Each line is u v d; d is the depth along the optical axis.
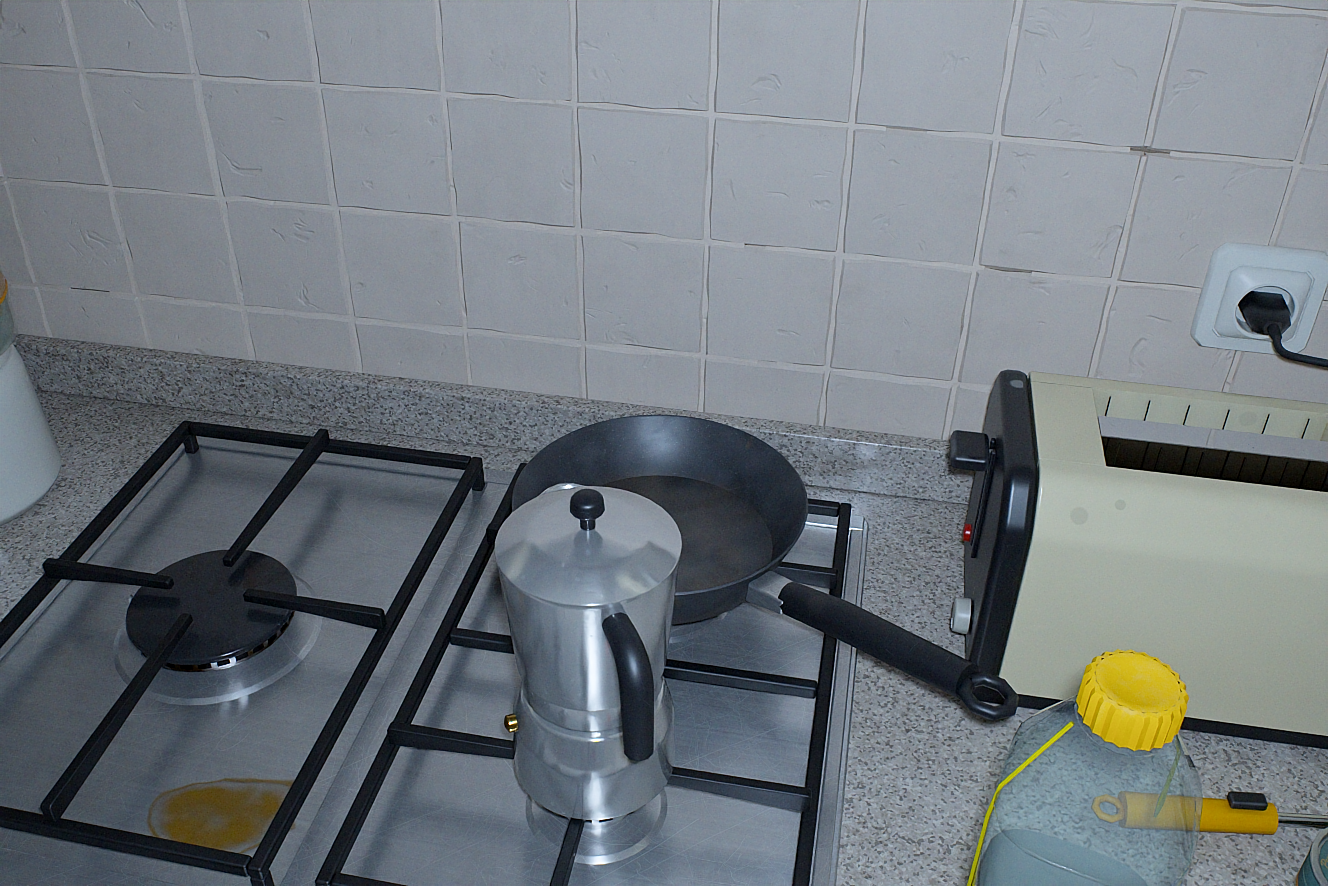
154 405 1.100
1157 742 0.433
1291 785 0.757
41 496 0.970
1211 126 0.806
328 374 1.052
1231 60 0.780
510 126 0.904
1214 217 0.840
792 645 0.852
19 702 0.798
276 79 0.919
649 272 0.951
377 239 0.981
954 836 0.726
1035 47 0.801
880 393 0.972
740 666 0.835
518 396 1.026
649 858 0.707
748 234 0.917
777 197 0.896
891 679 0.832
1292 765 0.771
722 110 0.867
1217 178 0.825
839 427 0.997
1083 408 0.778
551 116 0.893
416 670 0.824
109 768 0.755
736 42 0.837
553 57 0.868
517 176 0.926
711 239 0.927
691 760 0.767
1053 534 0.718
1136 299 0.885
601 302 0.974
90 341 1.099
